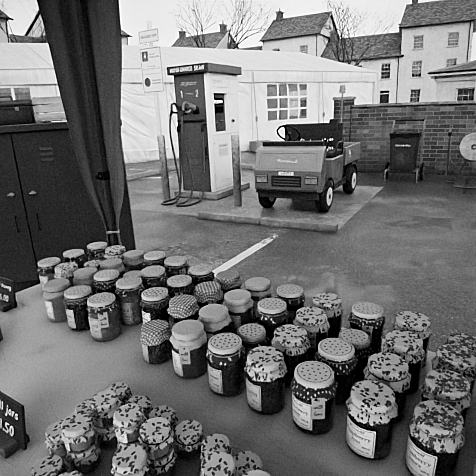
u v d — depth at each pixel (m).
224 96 6.385
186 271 1.254
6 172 2.916
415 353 0.771
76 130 2.109
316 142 4.916
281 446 0.691
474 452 0.654
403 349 0.769
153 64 6.630
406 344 0.777
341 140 5.539
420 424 0.587
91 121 2.155
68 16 1.994
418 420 0.590
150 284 1.151
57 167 2.994
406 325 0.848
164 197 6.327
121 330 1.090
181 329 0.867
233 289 1.128
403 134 6.653
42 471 0.603
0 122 2.974
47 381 0.891
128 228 3.253
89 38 2.046
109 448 0.702
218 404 0.798
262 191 5.328
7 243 3.054
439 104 7.205
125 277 1.130
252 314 1.030
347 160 5.754
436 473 0.587
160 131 6.982
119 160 2.213
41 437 0.731
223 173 6.515
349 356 0.753
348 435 0.669
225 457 0.562
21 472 0.656
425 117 7.375
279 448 0.687
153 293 1.049
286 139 5.211
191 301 0.993
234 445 0.698
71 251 1.414
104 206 2.317
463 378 0.671
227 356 0.788
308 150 4.911
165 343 0.928
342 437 0.704
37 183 2.990
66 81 2.024
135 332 1.077
